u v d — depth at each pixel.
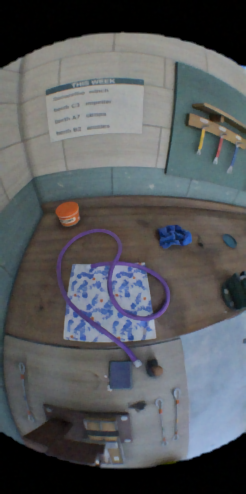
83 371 0.261
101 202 0.711
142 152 0.533
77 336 0.326
